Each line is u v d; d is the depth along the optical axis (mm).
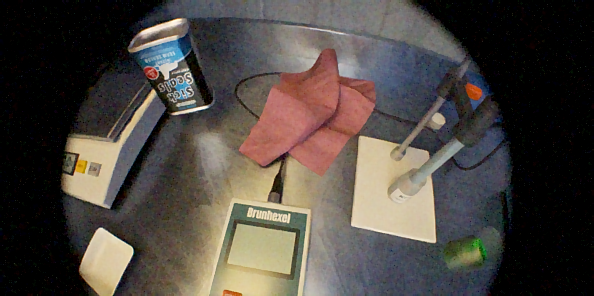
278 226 205
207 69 370
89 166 231
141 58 194
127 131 249
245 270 187
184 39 193
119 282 201
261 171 274
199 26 362
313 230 240
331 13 323
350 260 226
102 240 225
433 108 190
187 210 249
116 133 237
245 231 202
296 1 317
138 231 236
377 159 272
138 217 244
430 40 312
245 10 347
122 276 204
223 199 256
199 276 217
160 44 187
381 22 316
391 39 325
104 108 248
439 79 349
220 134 300
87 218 241
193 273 218
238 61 380
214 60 383
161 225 240
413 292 210
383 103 334
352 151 290
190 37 204
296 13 337
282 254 193
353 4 301
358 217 237
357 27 334
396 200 237
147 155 284
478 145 302
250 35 366
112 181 235
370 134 304
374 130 307
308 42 357
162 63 207
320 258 227
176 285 212
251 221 207
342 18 328
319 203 255
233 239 199
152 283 211
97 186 228
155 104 286
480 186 268
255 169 275
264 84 349
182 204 252
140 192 259
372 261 226
